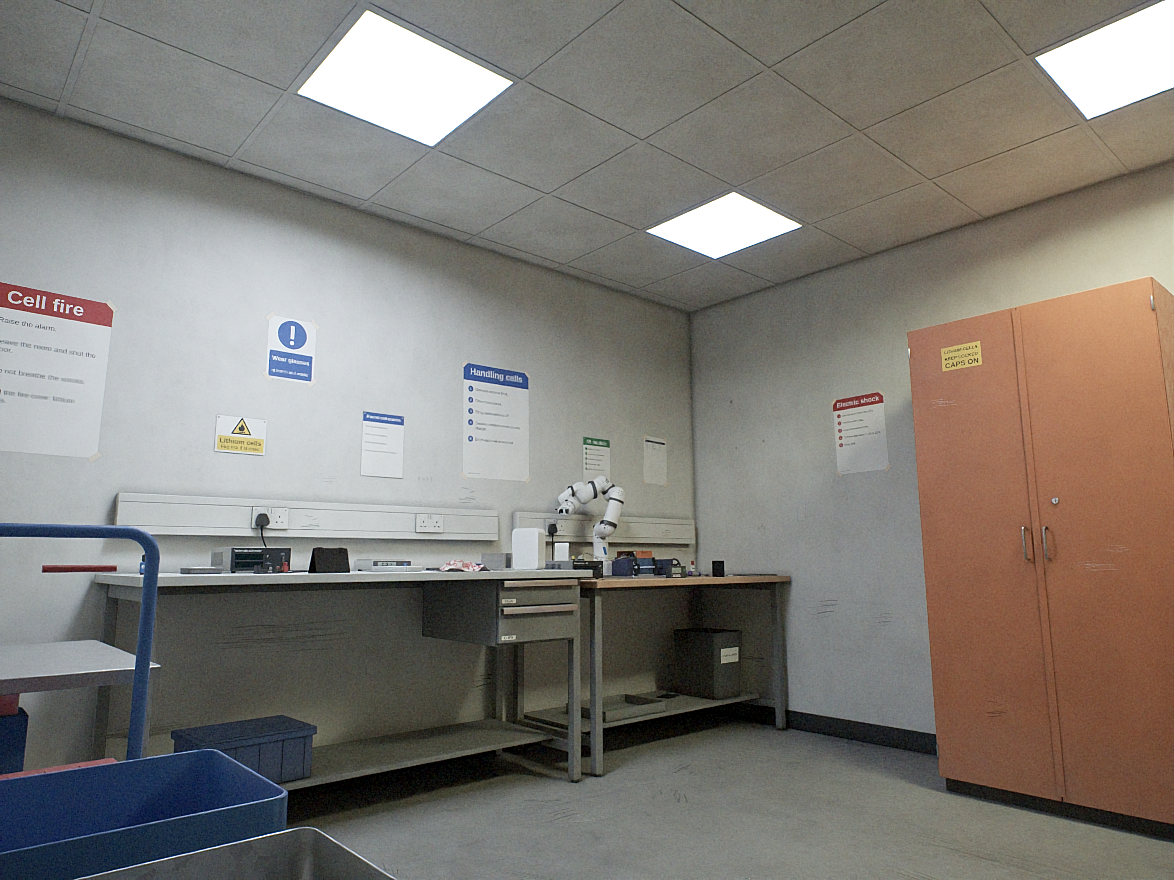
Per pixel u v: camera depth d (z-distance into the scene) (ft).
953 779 10.321
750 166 10.750
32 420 8.926
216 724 9.191
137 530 4.954
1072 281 11.412
